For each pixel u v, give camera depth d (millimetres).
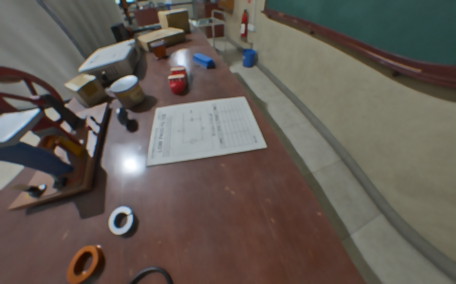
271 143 346
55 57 678
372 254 809
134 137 361
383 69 795
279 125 1607
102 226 226
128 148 339
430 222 744
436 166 675
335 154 1356
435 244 755
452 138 618
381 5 710
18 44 615
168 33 788
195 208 255
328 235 218
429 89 640
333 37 987
